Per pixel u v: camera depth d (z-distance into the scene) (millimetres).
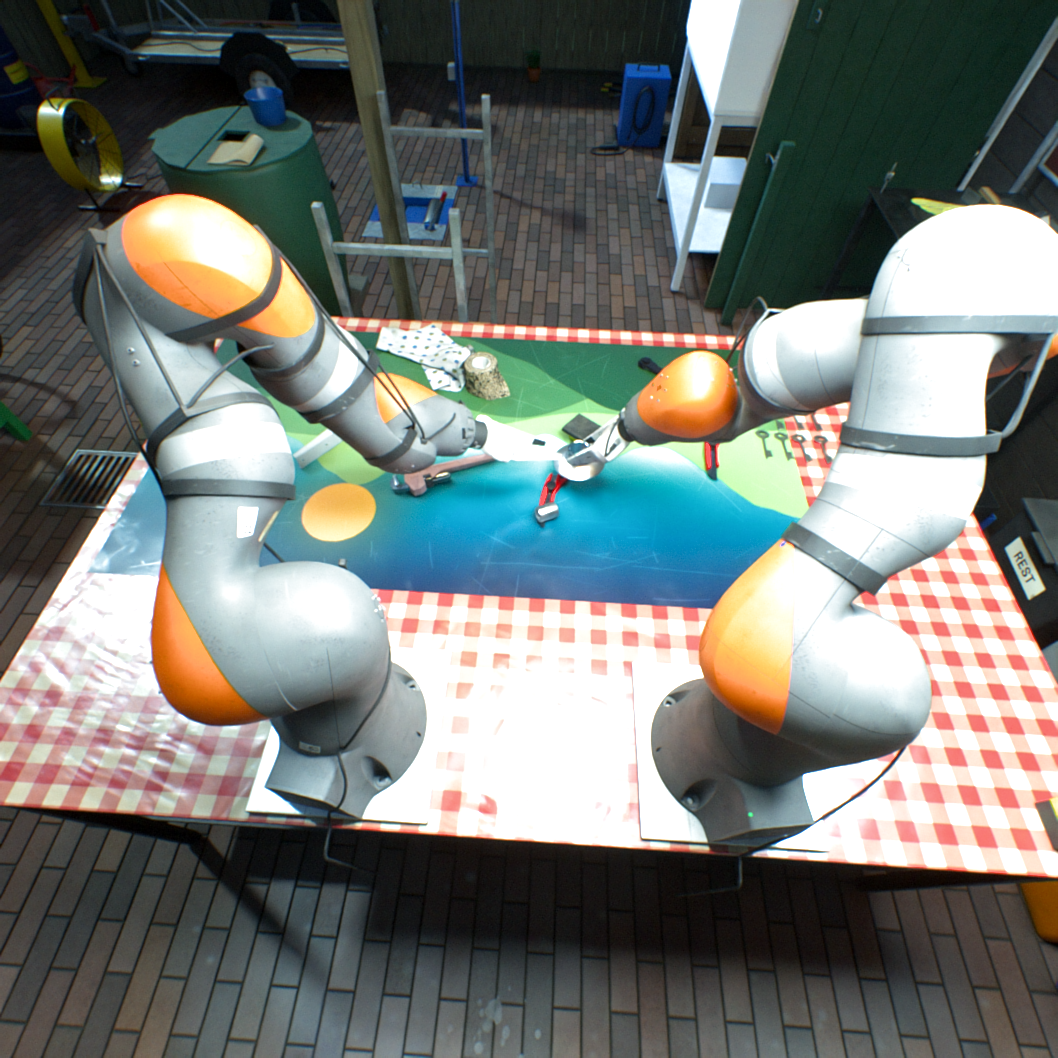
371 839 1566
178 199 558
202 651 563
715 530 1201
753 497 1254
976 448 521
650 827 867
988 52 2083
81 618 1063
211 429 572
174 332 602
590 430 1308
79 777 904
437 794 898
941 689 1010
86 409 2513
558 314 2976
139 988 1376
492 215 2143
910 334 514
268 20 4737
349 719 726
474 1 4645
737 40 2178
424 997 1374
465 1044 1327
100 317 589
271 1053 1313
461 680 1005
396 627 1062
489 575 1129
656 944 1441
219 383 595
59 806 880
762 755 718
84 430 2437
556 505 1181
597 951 1431
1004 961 1433
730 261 2781
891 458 545
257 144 1762
